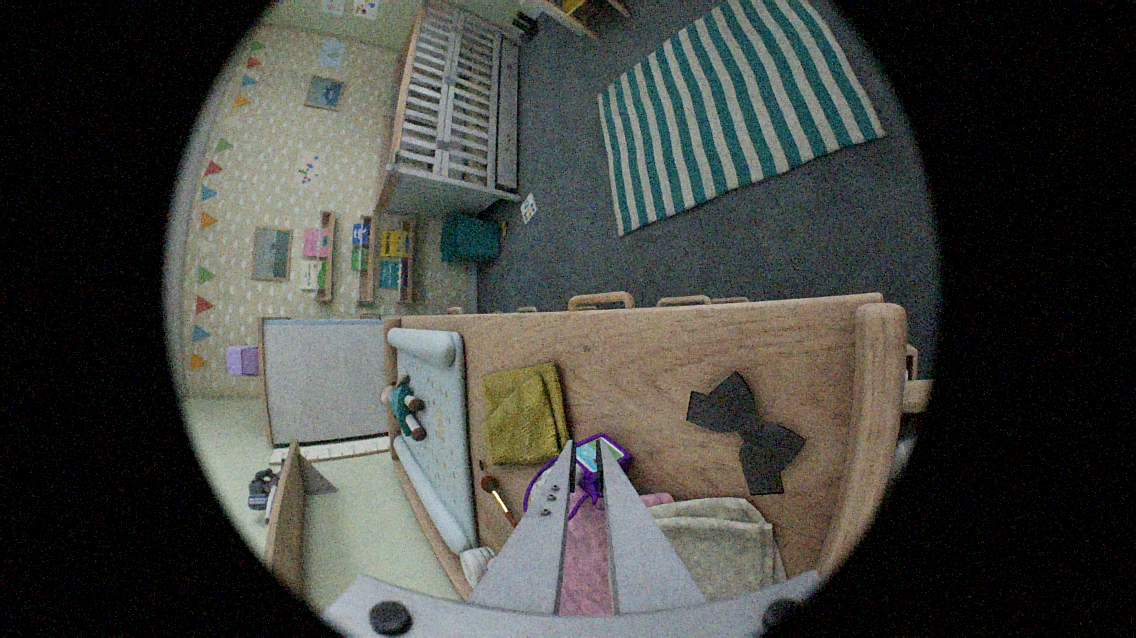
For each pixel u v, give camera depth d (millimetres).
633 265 1289
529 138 2004
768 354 149
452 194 1900
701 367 182
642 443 215
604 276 1424
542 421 296
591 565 183
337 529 550
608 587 174
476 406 459
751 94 854
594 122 1496
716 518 156
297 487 573
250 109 1411
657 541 68
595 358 259
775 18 726
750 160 878
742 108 887
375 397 1198
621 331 237
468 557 393
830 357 121
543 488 102
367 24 1800
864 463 66
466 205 2114
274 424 897
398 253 2146
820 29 602
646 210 1226
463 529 465
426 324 709
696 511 166
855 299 113
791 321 140
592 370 261
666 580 53
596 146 1483
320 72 1758
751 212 893
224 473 579
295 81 1629
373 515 646
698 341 185
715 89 962
